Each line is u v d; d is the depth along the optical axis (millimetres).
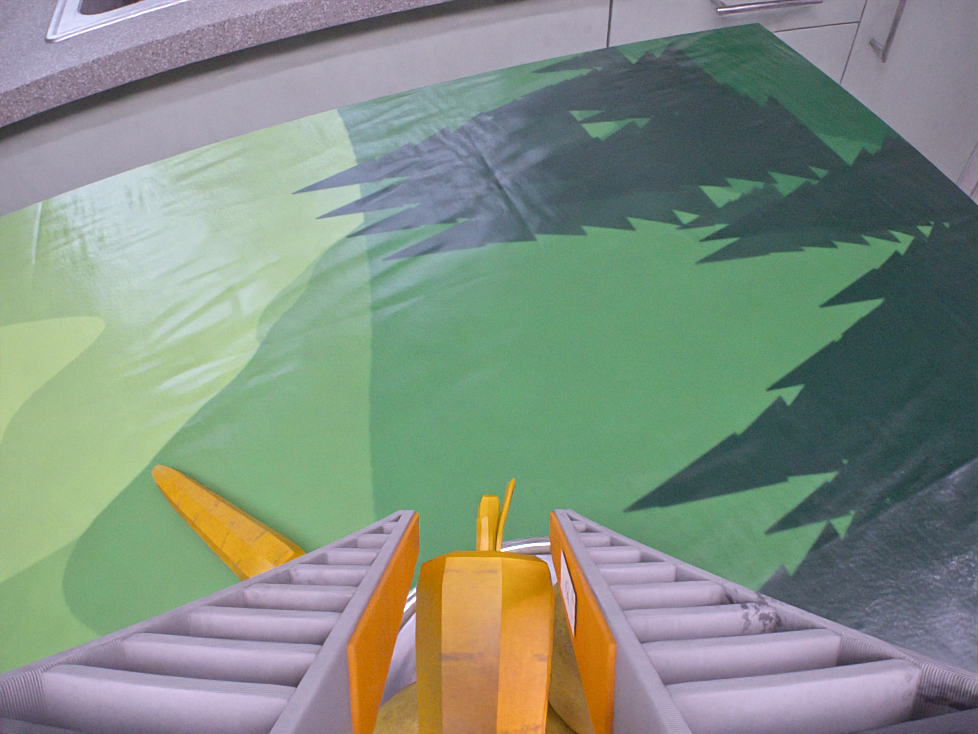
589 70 645
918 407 405
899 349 433
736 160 556
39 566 353
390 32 802
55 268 503
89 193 559
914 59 1153
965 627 319
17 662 318
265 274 488
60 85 653
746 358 432
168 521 372
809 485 376
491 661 136
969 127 1387
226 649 78
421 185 542
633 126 586
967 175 1558
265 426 410
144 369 439
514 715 134
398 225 514
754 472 383
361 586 104
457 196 533
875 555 348
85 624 334
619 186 536
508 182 542
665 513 370
